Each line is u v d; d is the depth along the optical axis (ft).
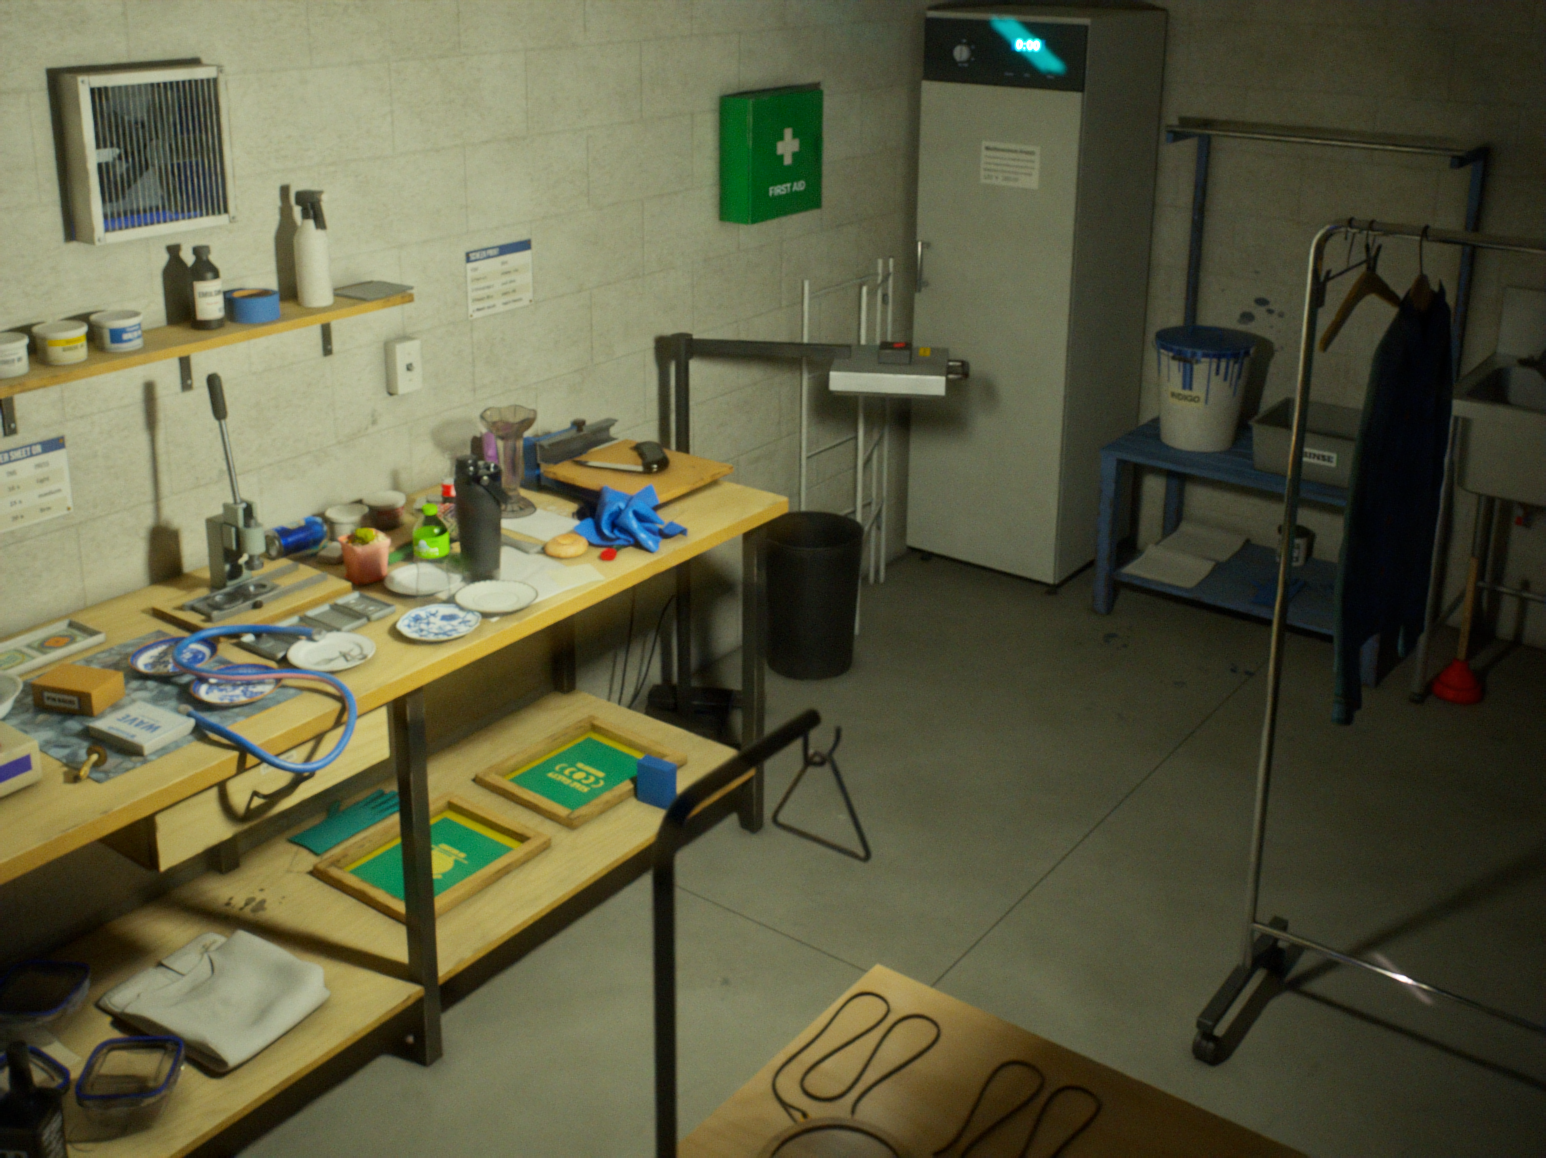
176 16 9.951
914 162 17.197
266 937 10.480
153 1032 9.524
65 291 9.666
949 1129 5.781
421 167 11.729
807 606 15.114
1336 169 16.396
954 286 17.047
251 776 8.594
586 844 11.562
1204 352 16.002
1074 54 15.701
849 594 15.262
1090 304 16.679
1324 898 12.021
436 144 11.807
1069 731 14.457
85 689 8.721
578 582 10.555
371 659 9.450
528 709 13.516
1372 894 12.076
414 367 11.763
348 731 8.751
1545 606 16.092
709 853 12.523
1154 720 14.670
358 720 9.142
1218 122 17.018
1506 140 15.392
